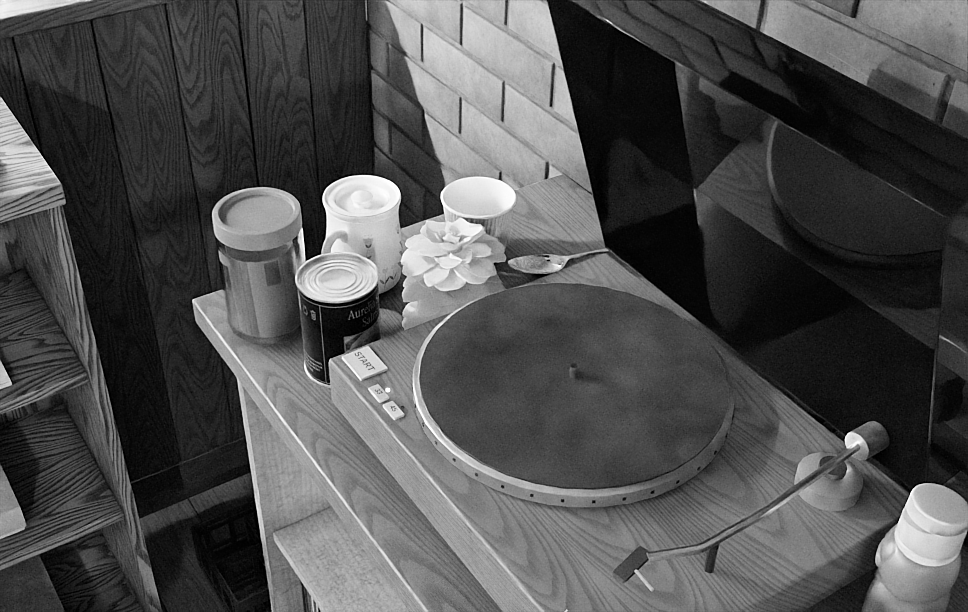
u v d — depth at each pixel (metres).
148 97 1.786
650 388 1.080
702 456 1.016
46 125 1.719
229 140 1.910
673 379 1.091
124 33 1.709
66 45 1.670
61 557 2.056
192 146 1.877
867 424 1.008
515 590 0.936
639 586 0.927
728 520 0.984
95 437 1.734
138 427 2.135
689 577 0.935
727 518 0.985
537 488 0.983
